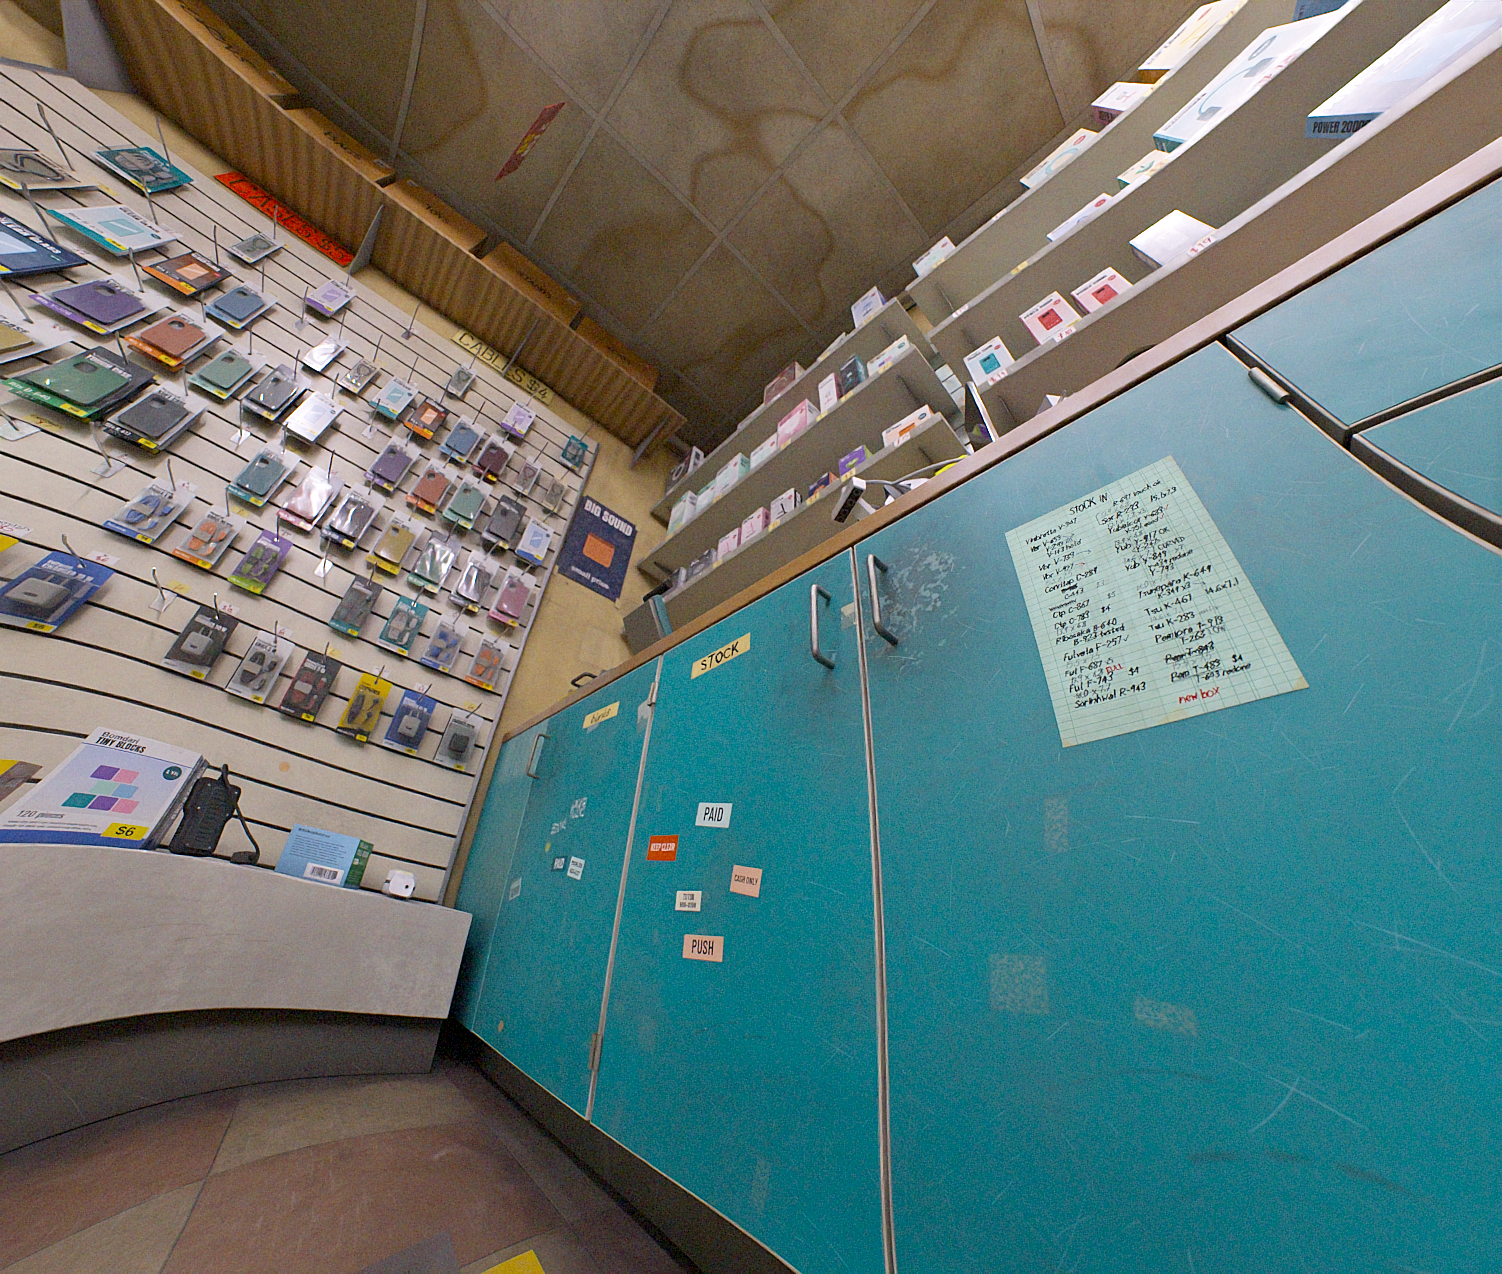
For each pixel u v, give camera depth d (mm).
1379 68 619
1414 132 566
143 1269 368
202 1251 375
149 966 563
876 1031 323
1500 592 196
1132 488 359
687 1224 402
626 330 2135
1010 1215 220
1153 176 819
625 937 585
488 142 1520
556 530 1789
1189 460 330
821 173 1581
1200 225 709
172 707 856
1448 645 198
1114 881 263
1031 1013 261
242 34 1320
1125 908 252
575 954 648
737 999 425
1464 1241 156
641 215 1736
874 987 342
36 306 926
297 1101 571
